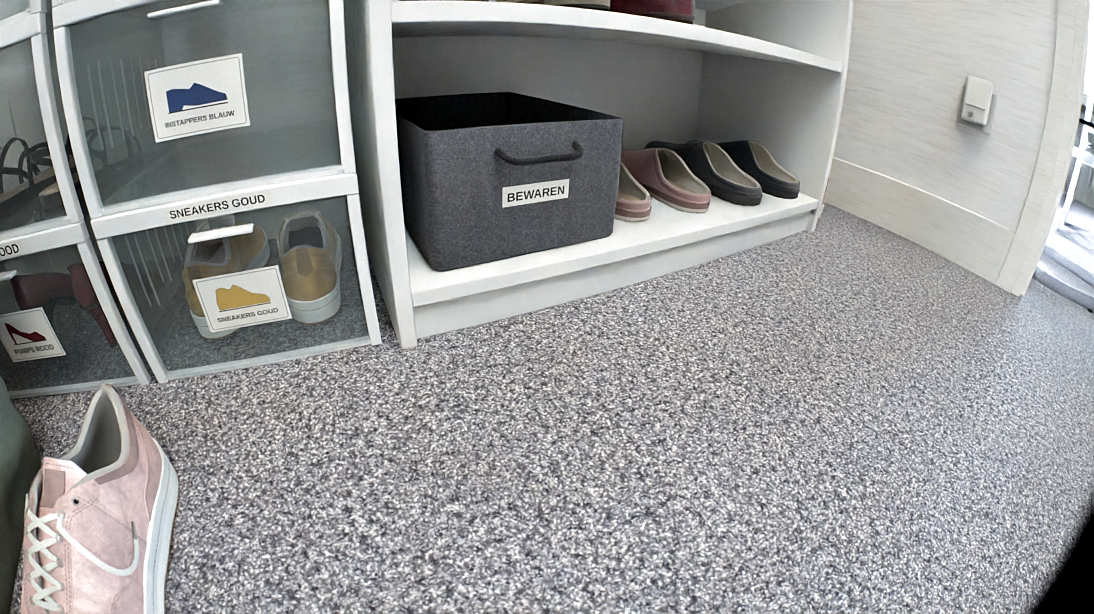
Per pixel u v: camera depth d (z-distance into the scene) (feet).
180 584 0.589
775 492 0.826
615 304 1.668
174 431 0.995
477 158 1.343
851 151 2.562
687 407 1.144
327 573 0.698
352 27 1.387
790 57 1.641
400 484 0.937
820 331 1.407
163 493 0.723
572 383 1.272
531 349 1.429
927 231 2.025
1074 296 1.135
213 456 0.943
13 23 0.595
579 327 1.537
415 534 0.811
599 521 0.834
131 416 0.735
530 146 1.403
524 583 0.703
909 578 0.479
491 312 1.557
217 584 0.617
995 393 0.864
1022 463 0.563
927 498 0.647
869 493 0.736
